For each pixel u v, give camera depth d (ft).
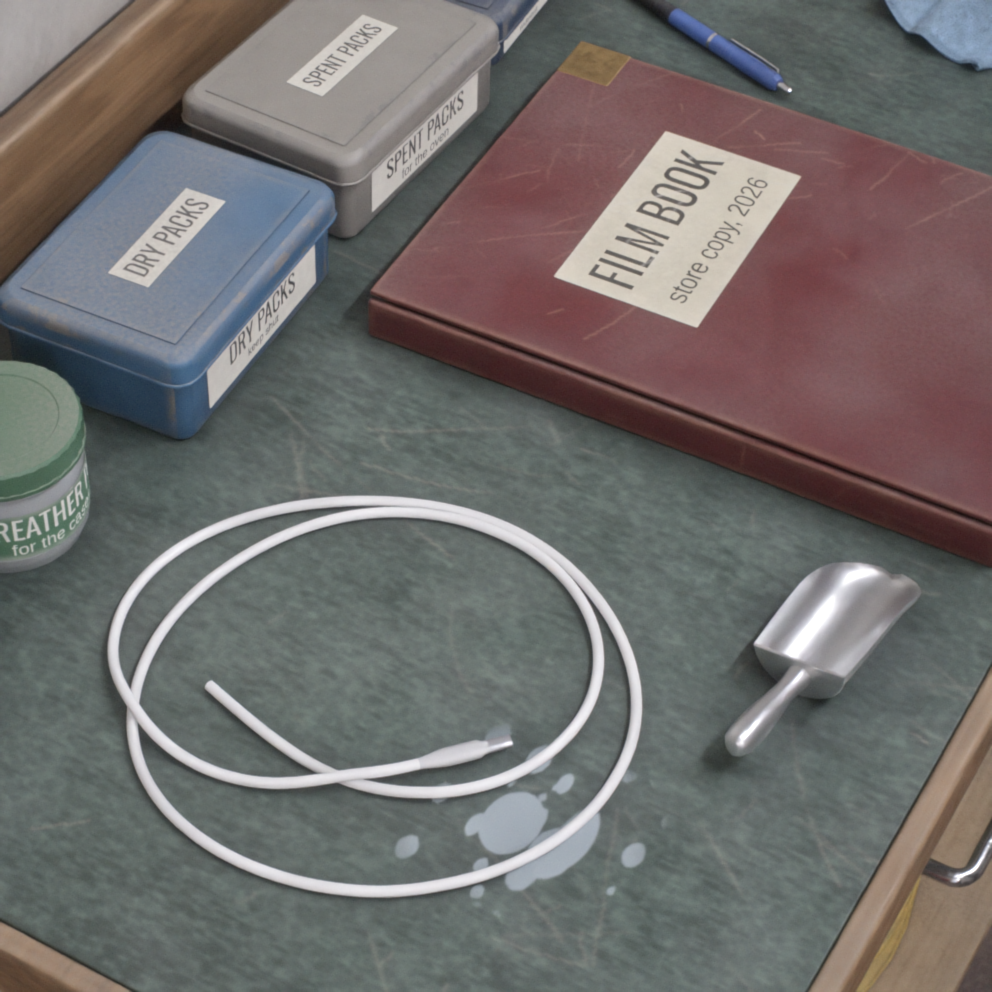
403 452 3.819
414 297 3.929
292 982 3.169
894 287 3.955
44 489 3.536
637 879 3.281
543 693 3.497
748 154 4.182
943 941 5.763
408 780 3.391
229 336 3.788
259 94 4.134
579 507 3.742
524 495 3.758
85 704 3.478
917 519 3.667
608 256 3.998
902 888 3.301
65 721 3.457
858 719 3.467
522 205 4.085
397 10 4.300
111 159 4.211
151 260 3.844
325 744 3.433
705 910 3.248
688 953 3.202
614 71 4.336
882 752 3.427
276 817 3.348
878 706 3.483
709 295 3.936
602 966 3.188
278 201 3.943
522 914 3.243
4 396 3.603
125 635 3.565
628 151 4.185
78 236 3.884
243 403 3.891
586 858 3.304
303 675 3.517
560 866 3.291
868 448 3.706
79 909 3.243
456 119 4.301
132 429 3.850
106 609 3.599
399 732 3.448
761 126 4.235
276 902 3.253
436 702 3.485
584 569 3.657
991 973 6.662
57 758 3.413
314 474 3.786
